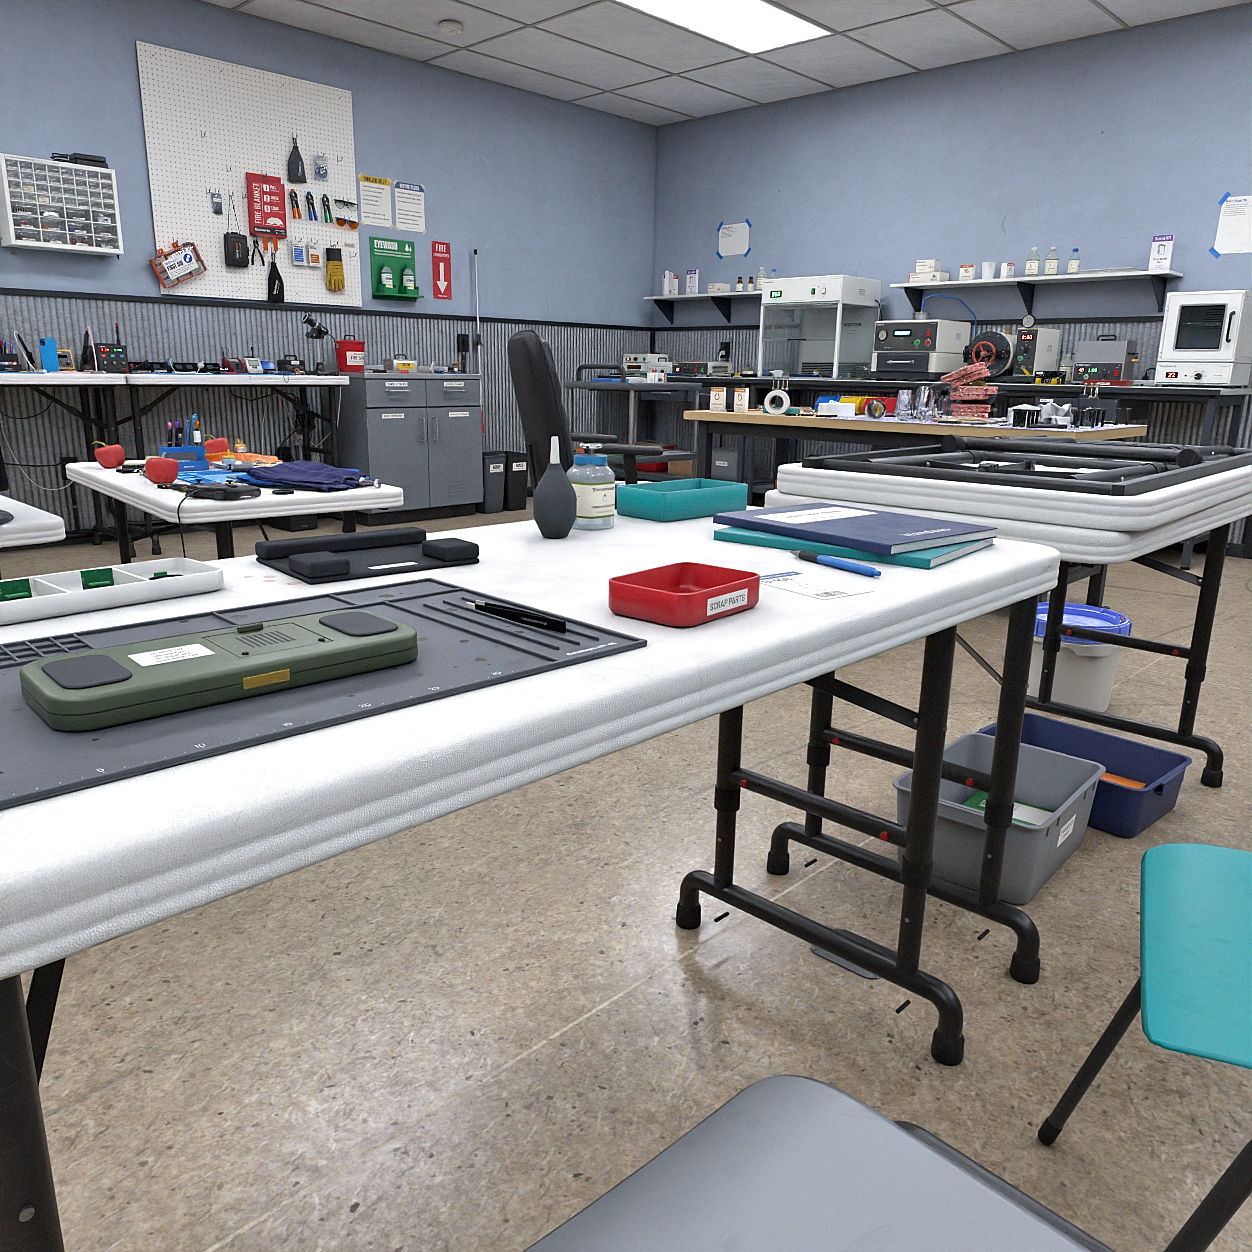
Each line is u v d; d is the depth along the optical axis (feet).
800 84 21.154
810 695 9.677
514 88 21.742
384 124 19.718
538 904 5.827
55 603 2.612
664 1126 4.133
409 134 20.152
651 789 7.449
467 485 20.589
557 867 6.262
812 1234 1.884
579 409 24.896
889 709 4.414
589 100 22.697
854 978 5.165
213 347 18.054
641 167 24.939
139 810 1.510
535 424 11.123
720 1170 2.040
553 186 23.050
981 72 19.294
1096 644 8.983
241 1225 3.625
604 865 6.297
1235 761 8.184
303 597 2.831
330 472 8.820
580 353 24.564
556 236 23.393
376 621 2.308
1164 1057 4.603
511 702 2.024
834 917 5.740
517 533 4.087
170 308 17.391
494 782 1.910
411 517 20.004
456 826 6.797
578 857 6.394
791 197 22.702
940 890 5.411
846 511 4.324
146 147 16.647
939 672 4.220
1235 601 14.082
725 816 5.249
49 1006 2.193
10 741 1.752
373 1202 3.734
